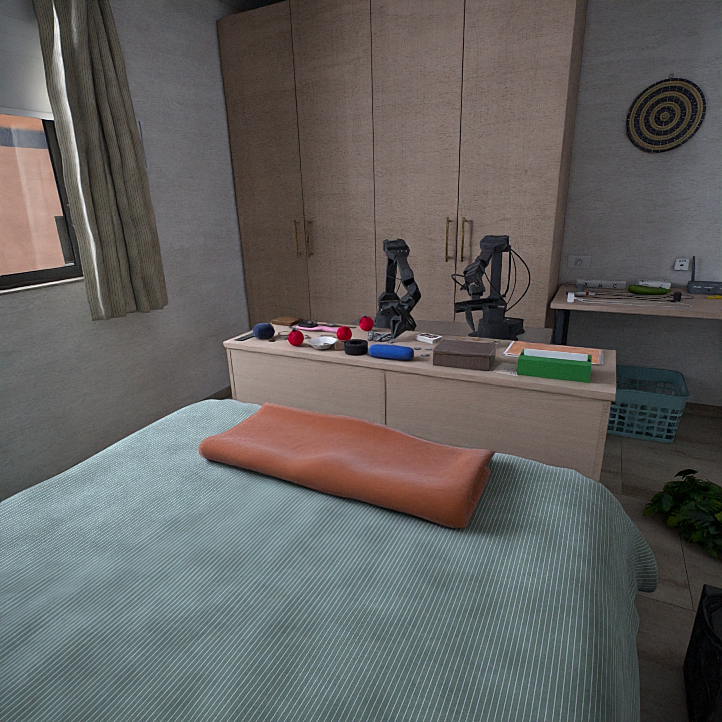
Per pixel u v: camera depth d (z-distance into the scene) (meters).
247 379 1.899
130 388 2.602
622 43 2.432
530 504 1.126
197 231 2.891
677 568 1.686
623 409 2.757
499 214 2.411
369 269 2.838
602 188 2.664
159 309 2.452
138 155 2.301
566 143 2.343
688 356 2.723
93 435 2.439
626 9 2.385
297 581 0.932
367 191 2.694
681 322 2.687
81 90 2.023
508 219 2.399
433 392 1.535
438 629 0.821
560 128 2.178
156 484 1.275
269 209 3.030
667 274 2.648
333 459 1.233
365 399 1.666
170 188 2.678
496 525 1.068
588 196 2.707
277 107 2.789
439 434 1.572
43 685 0.751
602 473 2.262
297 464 1.241
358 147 2.640
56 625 0.860
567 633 0.795
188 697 0.724
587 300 2.434
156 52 2.496
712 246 2.518
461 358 1.490
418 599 0.878
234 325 3.288
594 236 2.754
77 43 1.969
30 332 2.107
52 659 0.790
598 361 1.500
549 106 2.172
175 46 2.595
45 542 1.073
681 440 2.527
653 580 1.266
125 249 2.332
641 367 2.790
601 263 2.780
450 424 1.542
